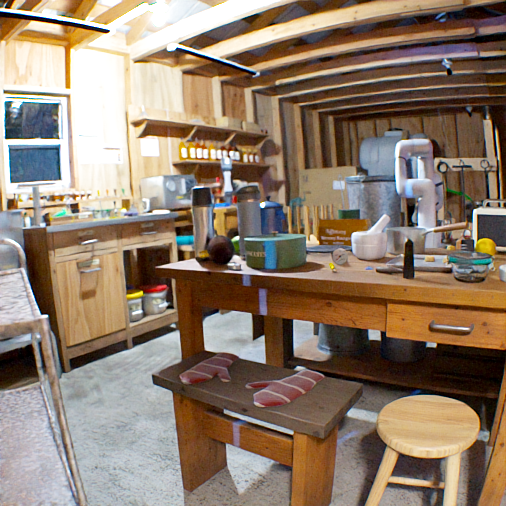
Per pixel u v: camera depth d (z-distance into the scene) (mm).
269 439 1139
